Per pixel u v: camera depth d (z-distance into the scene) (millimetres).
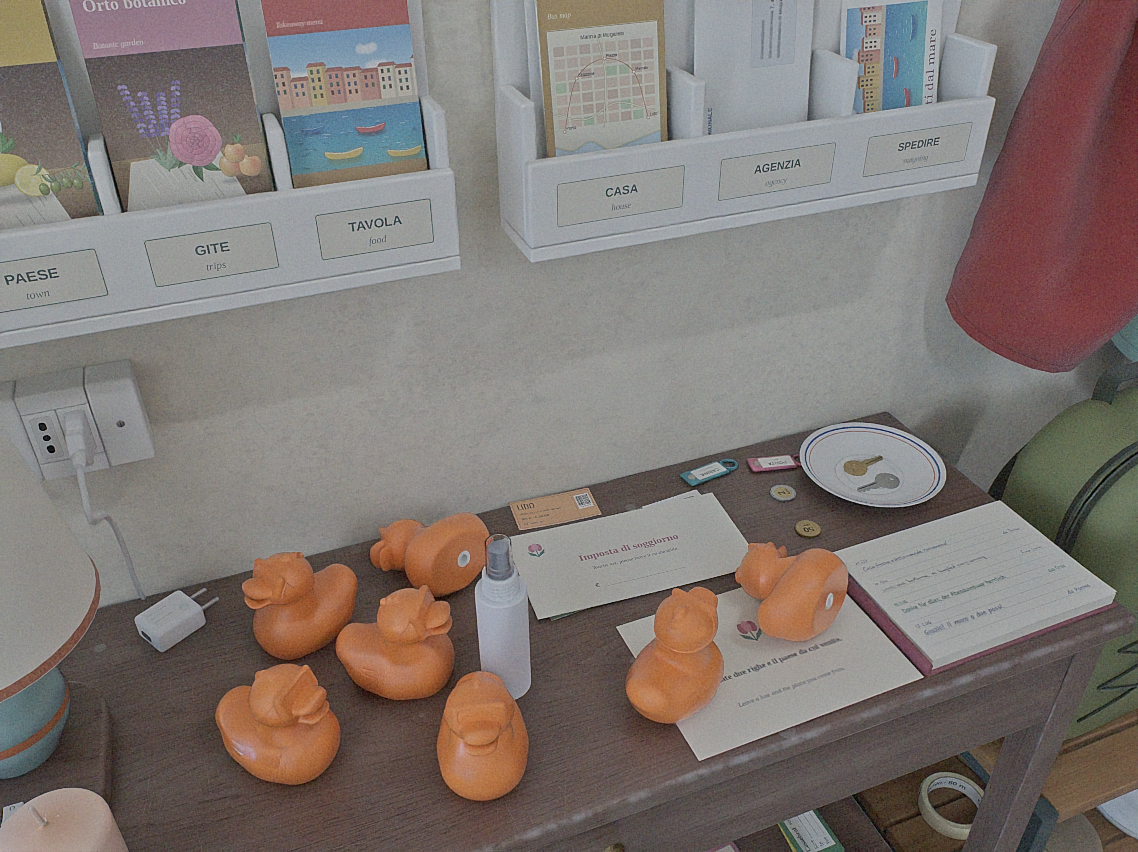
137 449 786
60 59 629
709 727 764
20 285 652
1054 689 897
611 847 758
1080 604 852
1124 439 969
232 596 892
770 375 1044
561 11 731
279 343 817
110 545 859
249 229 688
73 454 728
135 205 676
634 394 988
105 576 874
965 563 897
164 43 645
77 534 842
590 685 802
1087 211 948
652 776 730
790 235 955
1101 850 1345
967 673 808
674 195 789
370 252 730
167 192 681
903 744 846
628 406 994
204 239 680
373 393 876
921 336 1098
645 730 764
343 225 712
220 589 900
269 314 801
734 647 832
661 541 941
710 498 992
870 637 840
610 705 785
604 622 860
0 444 596
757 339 1010
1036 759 963
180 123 667
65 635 632
